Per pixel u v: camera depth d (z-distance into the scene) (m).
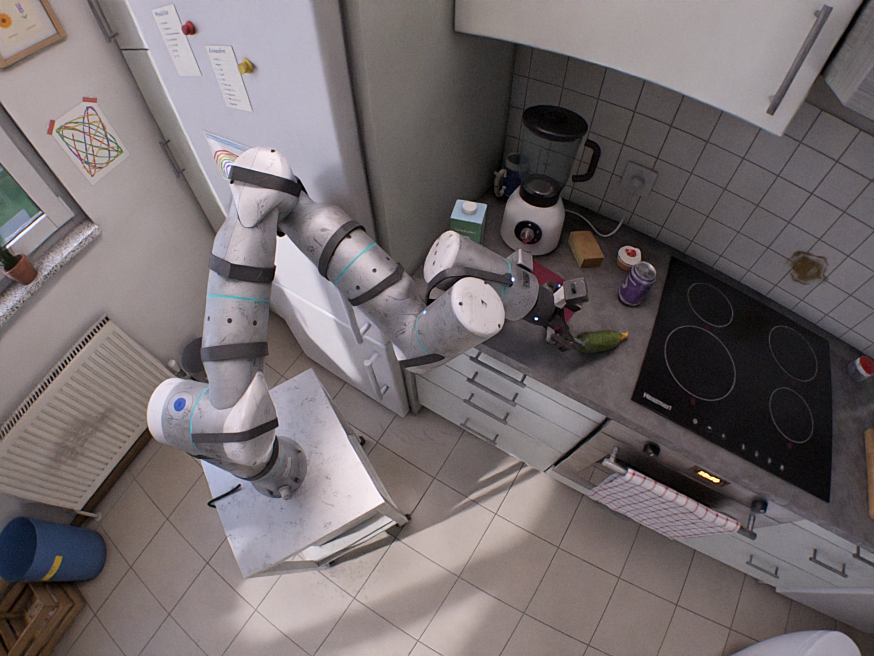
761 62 0.376
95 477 1.266
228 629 1.164
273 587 1.276
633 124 0.846
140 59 0.791
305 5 0.386
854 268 0.705
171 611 1.176
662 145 0.840
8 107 0.638
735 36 0.373
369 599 1.270
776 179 0.711
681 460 0.780
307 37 0.427
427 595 1.282
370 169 0.671
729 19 0.362
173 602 1.198
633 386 0.795
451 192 0.952
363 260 0.612
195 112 0.715
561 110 0.740
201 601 1.215
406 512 1.467
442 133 0.768
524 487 1.519
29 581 0.918
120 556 1.275
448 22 0.581
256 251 0.535
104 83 0.835
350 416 1.700
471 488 1.522
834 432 0.697
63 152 0.826
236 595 1.244
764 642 0.938
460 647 1.168
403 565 1.348
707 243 0.956
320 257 0.609
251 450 0.518
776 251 0.831
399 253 0.862
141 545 1.315
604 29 0.471
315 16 0.397
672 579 1.259
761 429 0.713
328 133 0.558
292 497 0.829
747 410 0.742
